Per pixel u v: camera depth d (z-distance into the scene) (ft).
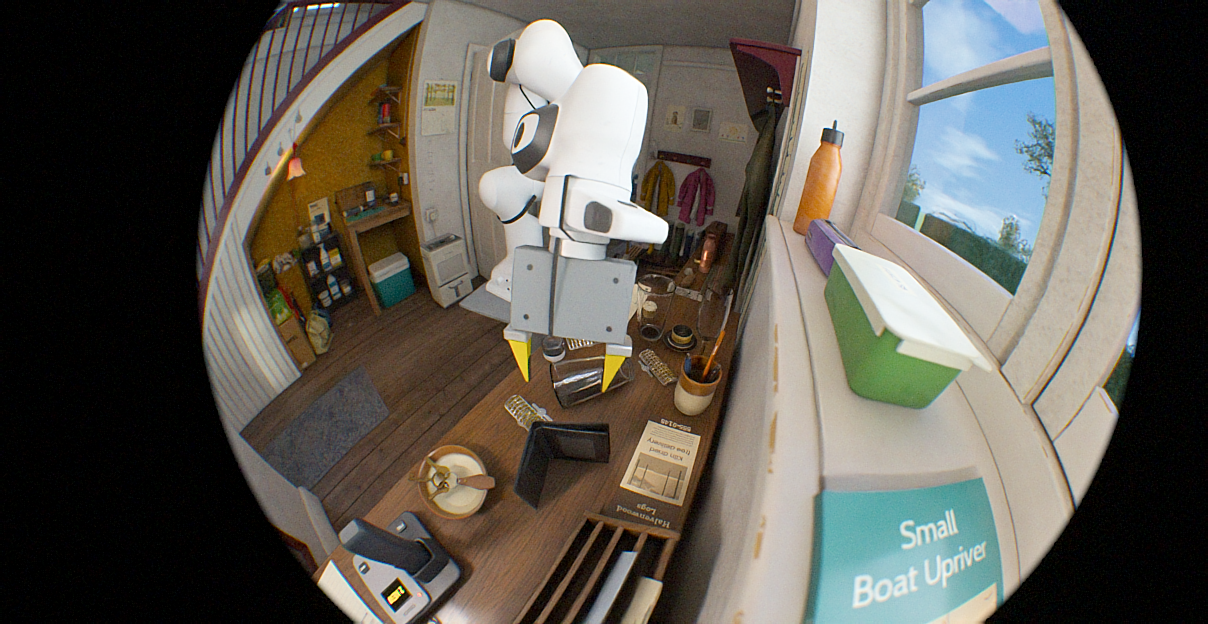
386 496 0.464
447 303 5.211
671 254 9.443
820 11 1.183
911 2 0.651
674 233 9.983
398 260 4.789
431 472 0.713
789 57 2.234
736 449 0.973
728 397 1.887
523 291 0.785
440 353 4.080
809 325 0.710
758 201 2.924
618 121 0.690
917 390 0.383
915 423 0.372
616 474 1.083
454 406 3.225
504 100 4.186
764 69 2.980
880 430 0.373
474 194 5.712
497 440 1.071
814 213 1.581
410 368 3.459
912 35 0.817
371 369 2.940
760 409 0.889
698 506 1.125
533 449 0.862
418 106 3.467
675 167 8.975
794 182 1.859
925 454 0.293
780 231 1.668
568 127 0.677
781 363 0.561
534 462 0.851
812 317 0.752
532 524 0.732
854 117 1.484
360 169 3.978
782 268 1.077
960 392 0.431
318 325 2.368
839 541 0.178
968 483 0.169
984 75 0.343
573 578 0.439
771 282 0.999
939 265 0.763
